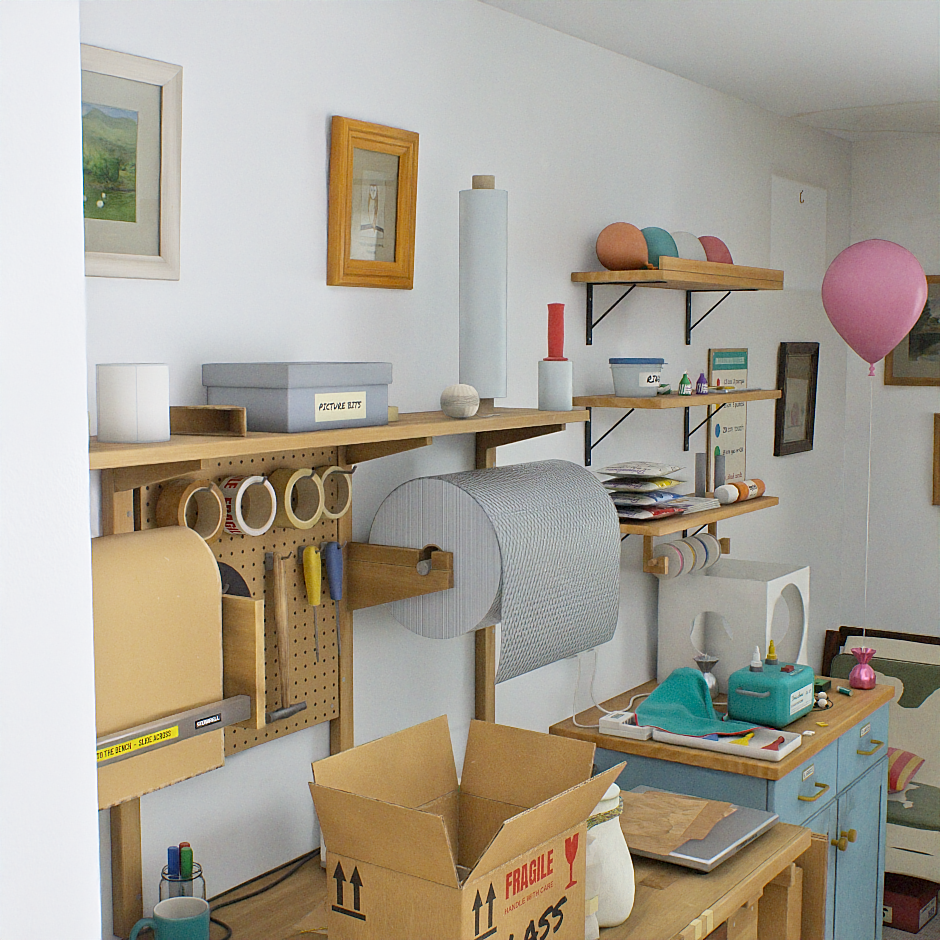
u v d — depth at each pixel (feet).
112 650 5.754
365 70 8.301
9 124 3.669
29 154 3.729
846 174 15.646
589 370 10.830
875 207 15.662
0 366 3.688
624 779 10.258
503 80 9.578
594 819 7.235
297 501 7.821
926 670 14.787
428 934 5.837
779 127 13.880
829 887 10.683
